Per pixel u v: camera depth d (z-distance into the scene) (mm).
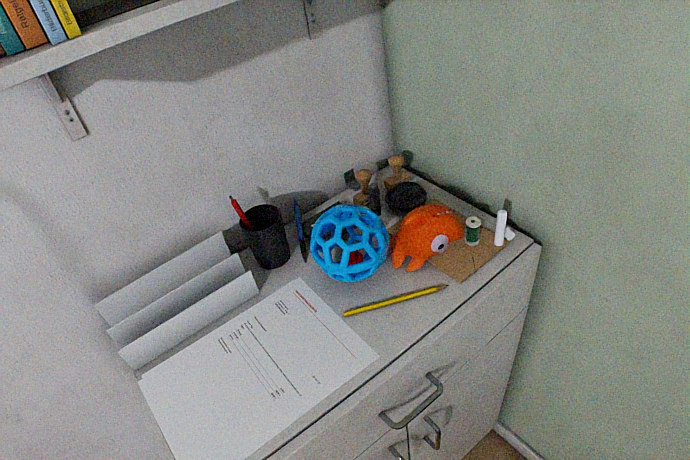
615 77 498
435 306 661
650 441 749
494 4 580
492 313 716
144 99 595
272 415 564
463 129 764
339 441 591
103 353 746
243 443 539
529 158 676
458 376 764
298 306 700
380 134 919
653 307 613
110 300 663
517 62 602
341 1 711
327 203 890
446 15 658
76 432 787
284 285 740
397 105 879
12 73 337
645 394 707
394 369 595
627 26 456
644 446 769
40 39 359
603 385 786
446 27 671
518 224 772
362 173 829
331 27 724
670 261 556
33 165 542
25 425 709
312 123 799
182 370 636
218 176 731
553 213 691
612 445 848
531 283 773
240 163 746
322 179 880
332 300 701
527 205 731
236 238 816
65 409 748
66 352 698
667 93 457
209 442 545
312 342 644
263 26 651
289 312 693
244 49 651
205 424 565
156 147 640
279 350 641
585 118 560
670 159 491
